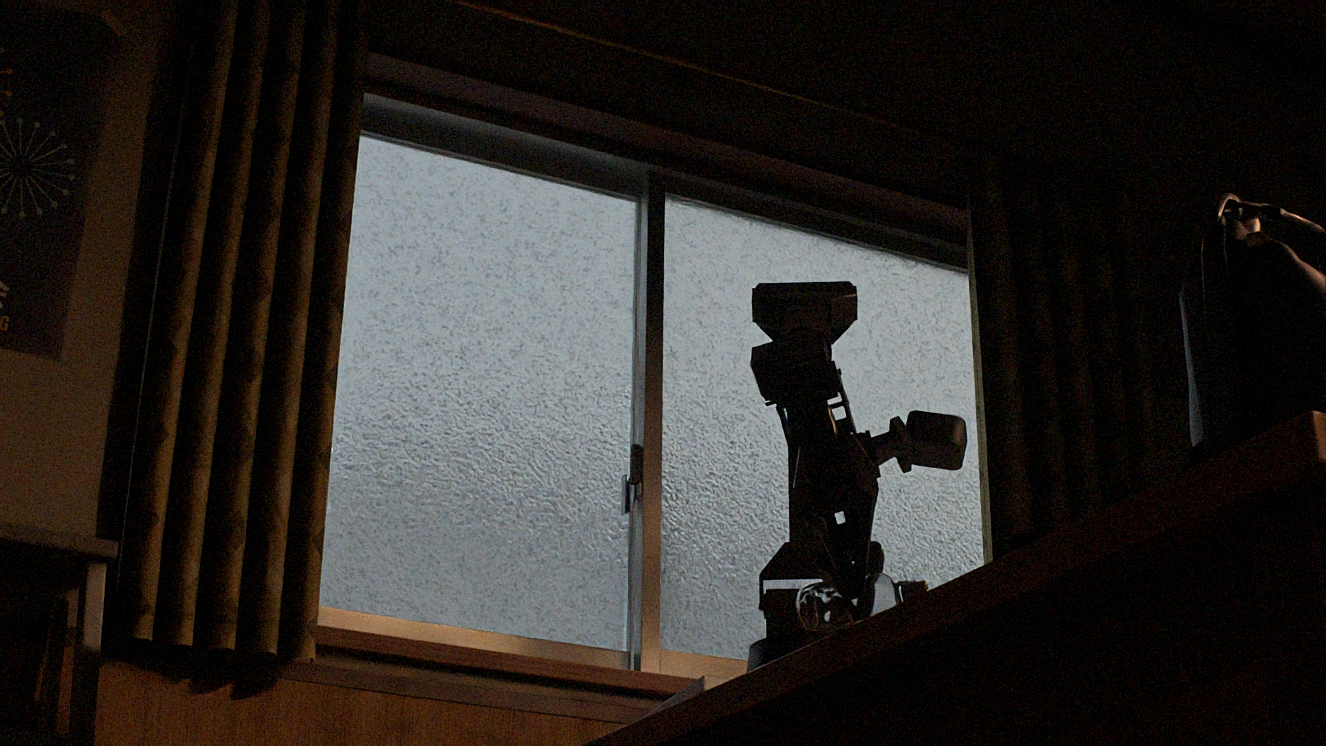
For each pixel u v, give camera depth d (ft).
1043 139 10.515
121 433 7.391
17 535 6.672
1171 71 11.295
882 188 9.769
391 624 8.077
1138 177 10.780
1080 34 11.013
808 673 4.721
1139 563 3.790
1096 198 10.209
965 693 4.332
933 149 10.077
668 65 9.436
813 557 6.035
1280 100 11.727
